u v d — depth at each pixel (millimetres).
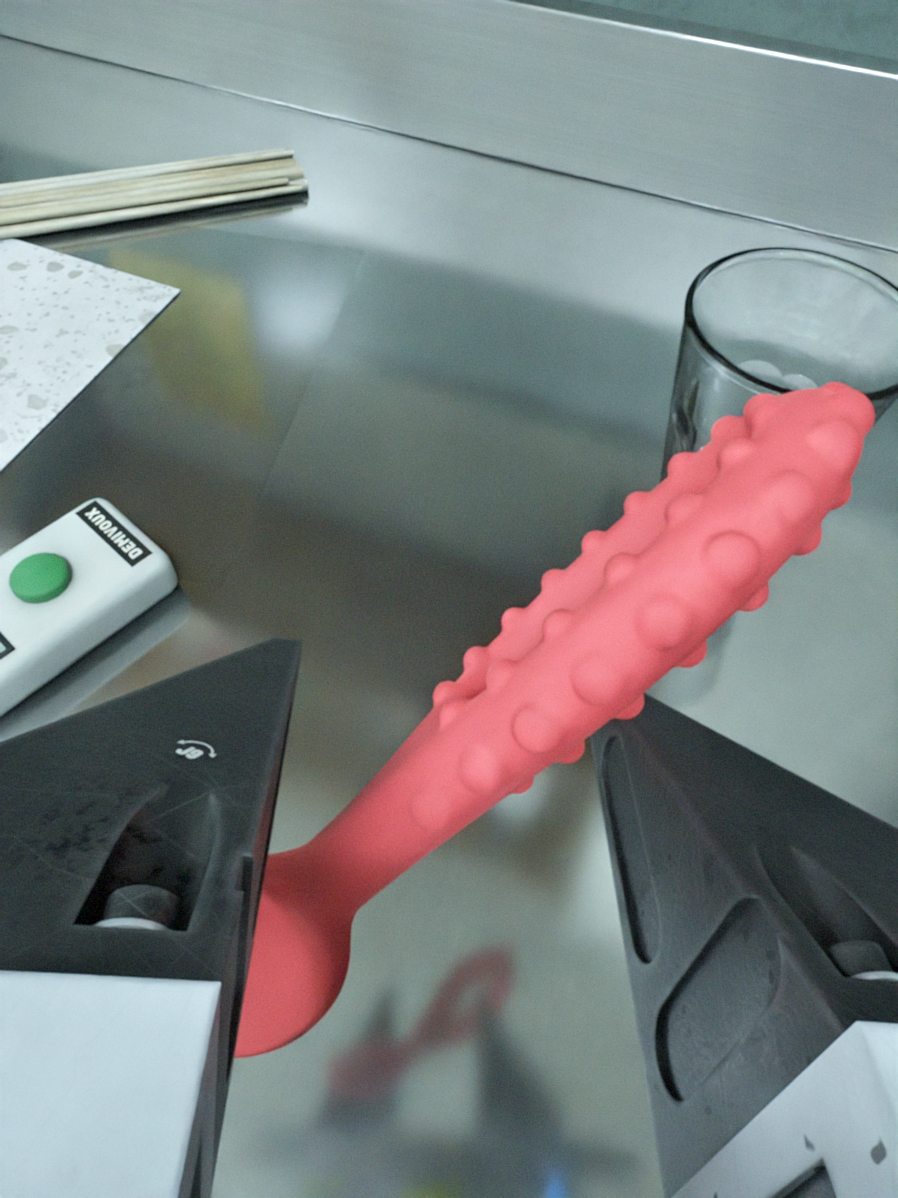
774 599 337
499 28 469
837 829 85
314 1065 238
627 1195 223
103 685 307
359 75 524
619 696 78
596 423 394
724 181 486
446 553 346
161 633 320
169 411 391
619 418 396
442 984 251
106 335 419
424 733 101
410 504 361
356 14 495
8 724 297
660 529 110
